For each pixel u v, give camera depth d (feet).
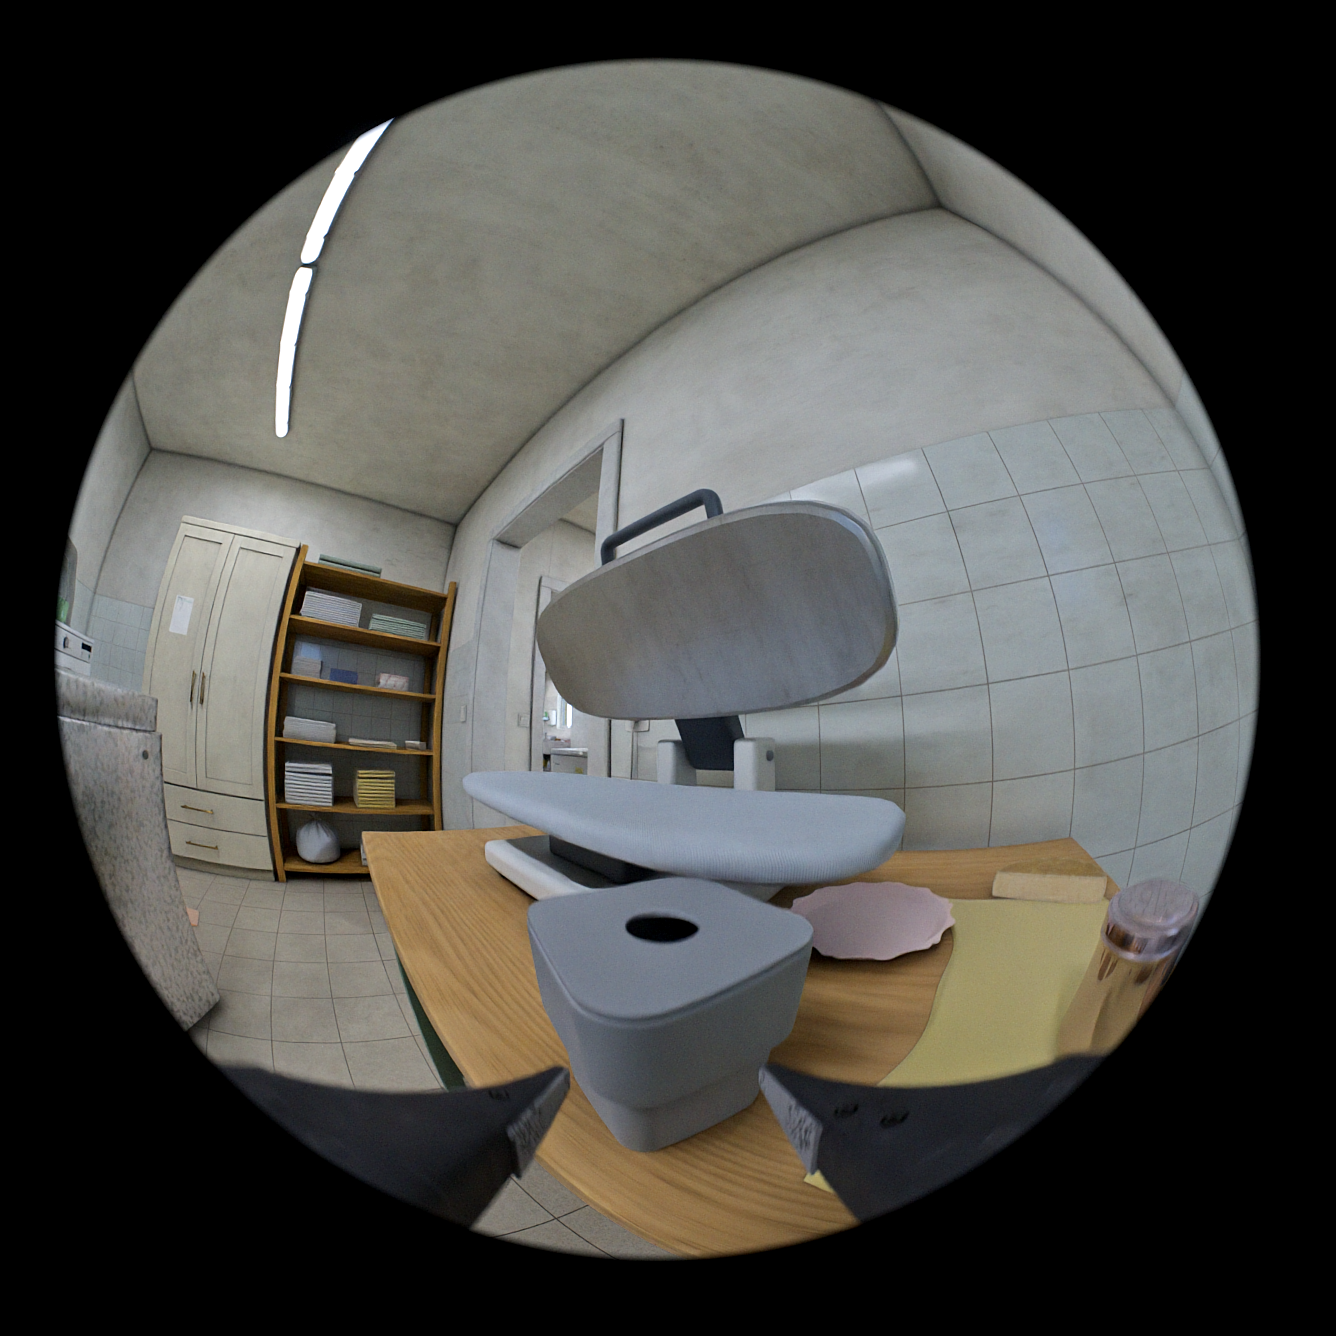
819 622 1.229
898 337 1.718
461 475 6.998
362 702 6.682
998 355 1.171
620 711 2.055
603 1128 0.232
